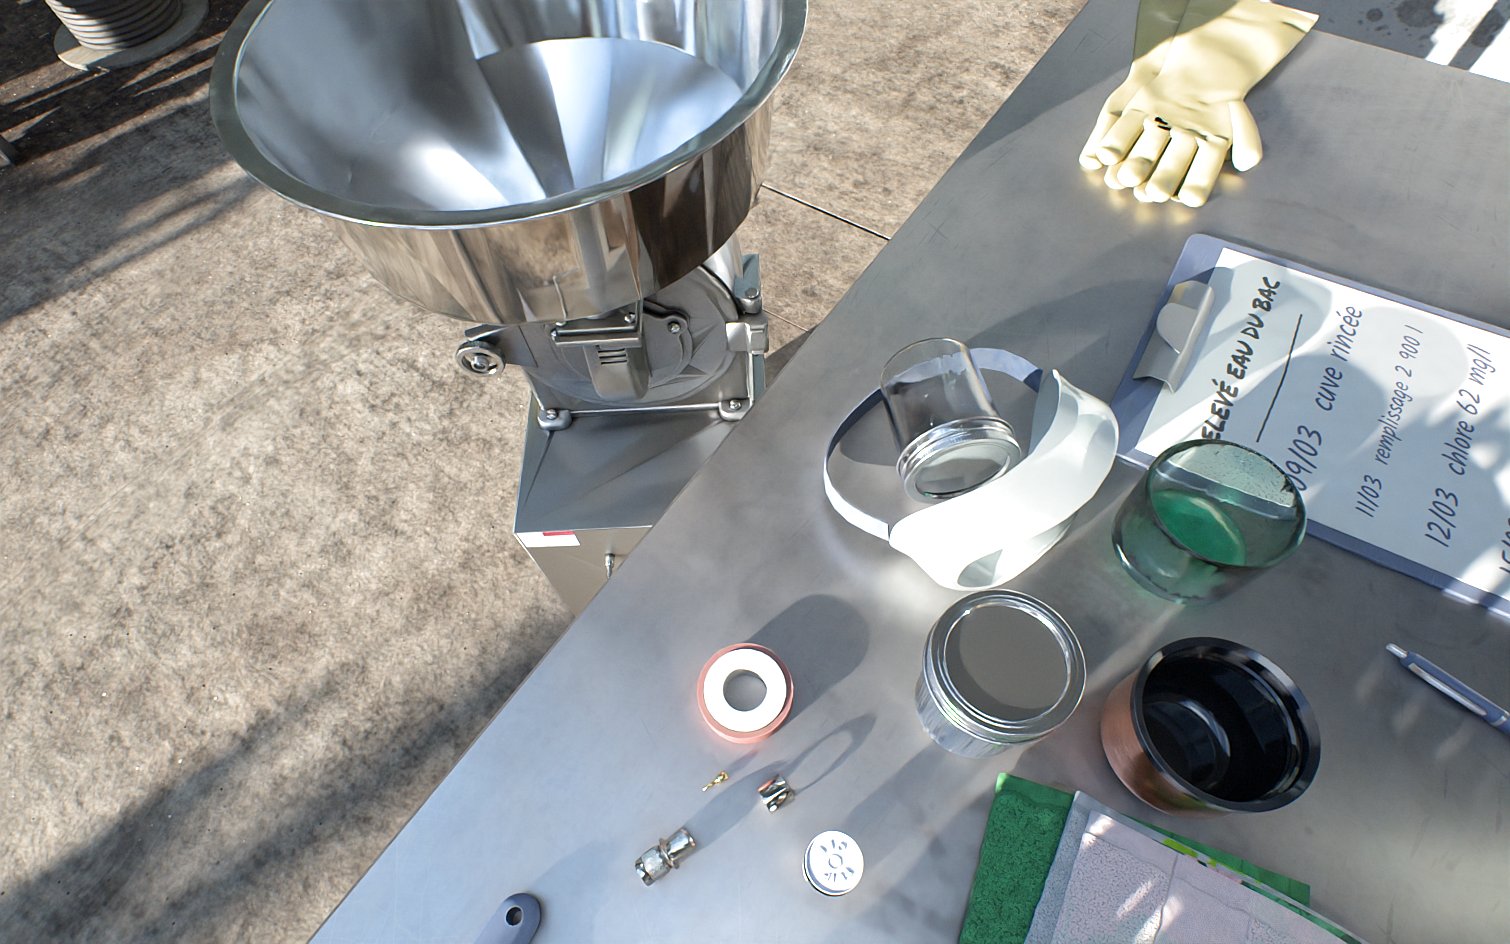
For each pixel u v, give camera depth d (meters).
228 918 1.231
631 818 0.425
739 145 0.496
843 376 0.561
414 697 1.389
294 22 0.566
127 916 1.242
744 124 0.487
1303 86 0.682
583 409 1.004
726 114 0.455
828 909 0.397
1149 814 0.409
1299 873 0.392
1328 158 0.637
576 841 0.421
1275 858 0.396
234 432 1.705
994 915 0.379
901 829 0.413
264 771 1.341
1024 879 0.384
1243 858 0.397
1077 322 0.572
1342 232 0.597
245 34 0.529
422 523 1.563
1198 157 0.630
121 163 2.196
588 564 1.025
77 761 1.369
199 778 1.342
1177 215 0.617
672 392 0.952
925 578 0.482
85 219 2.087
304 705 1.394
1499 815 0.399
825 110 2.114
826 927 0.393
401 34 0.641
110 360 1.832
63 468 1.686
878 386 0.555
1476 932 0.375
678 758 0.438
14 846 1.305
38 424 1.751
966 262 0.607
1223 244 0.595
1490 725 0.420
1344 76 0.685
